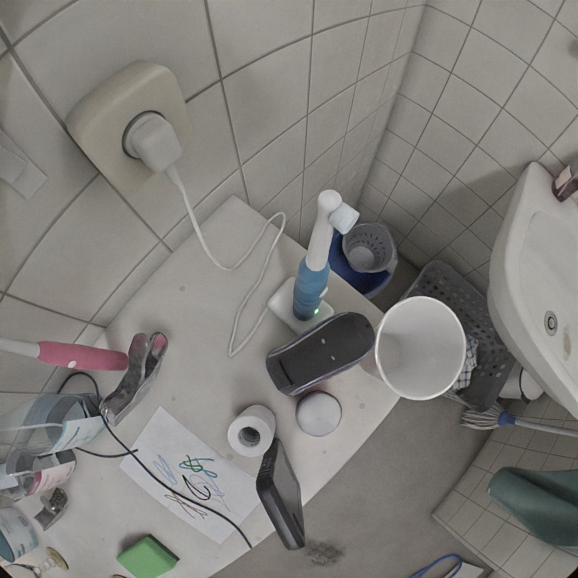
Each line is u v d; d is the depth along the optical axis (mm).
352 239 1101
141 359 280
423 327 277
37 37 72
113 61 137
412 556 851
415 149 775
